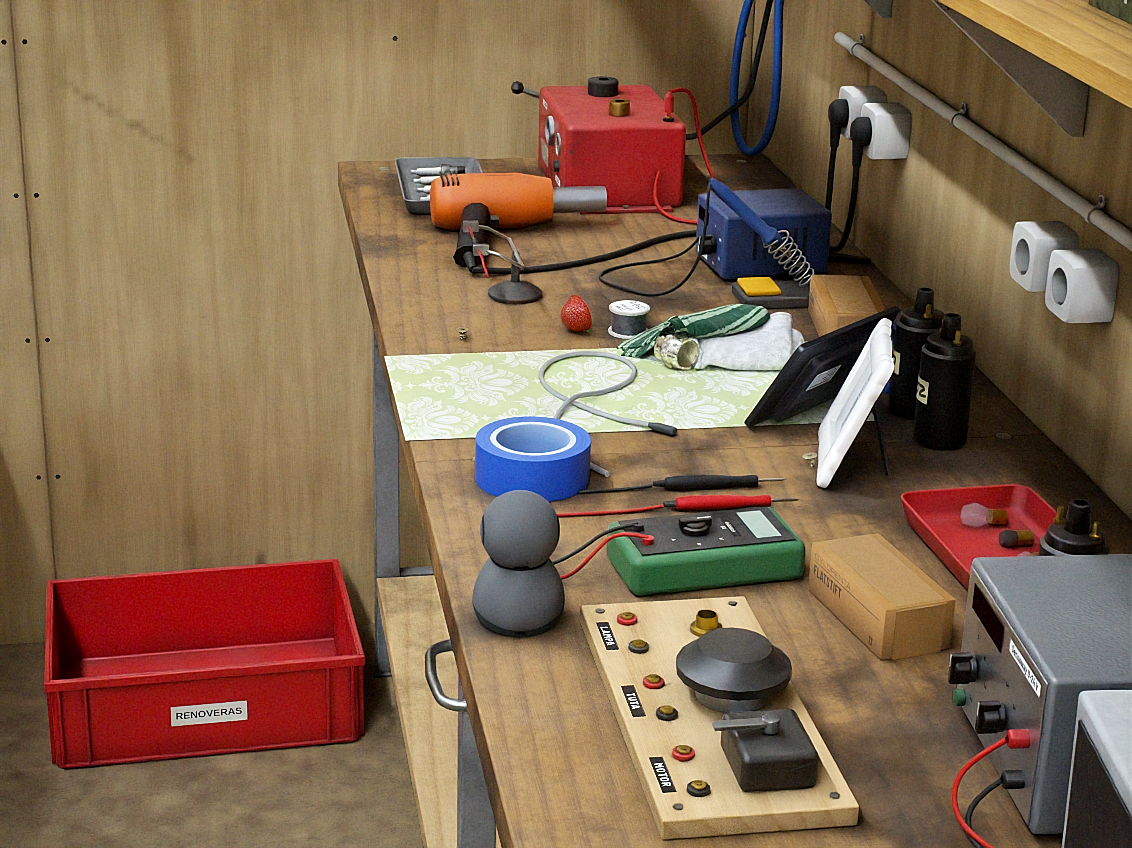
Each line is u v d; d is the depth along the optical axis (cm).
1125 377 202.2
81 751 317.6
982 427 222.5
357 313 341.9
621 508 200.3
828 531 196.6
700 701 161.9
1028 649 147.2
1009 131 229.0
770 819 147.8
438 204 281.4
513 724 161.6
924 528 192.2
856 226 285.1
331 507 354.9
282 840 301.3
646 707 161.1
